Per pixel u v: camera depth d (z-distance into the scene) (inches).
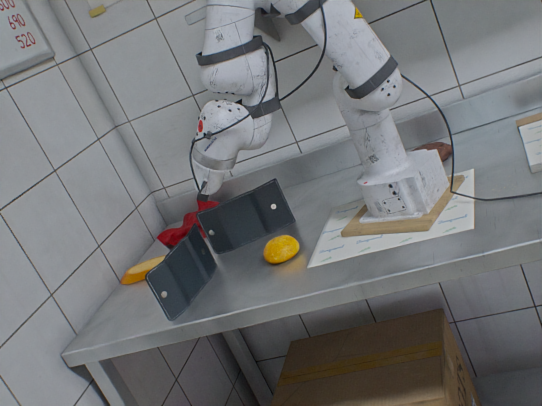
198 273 49.33
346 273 41.74
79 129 59.99
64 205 55.21
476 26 52.53
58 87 58.98
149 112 63.70
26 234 50.38
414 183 42.67
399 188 43.09
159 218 67.88
